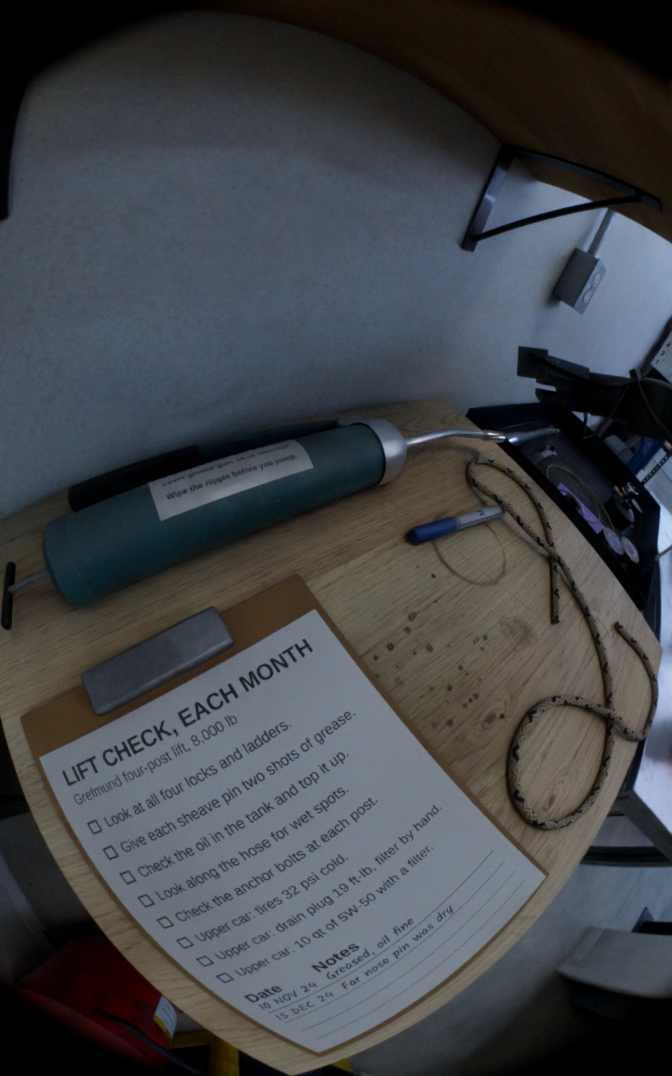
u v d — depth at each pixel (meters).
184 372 0.227
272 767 0.148
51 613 0.158
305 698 0.177
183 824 0.114
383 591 0.239
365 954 0.080
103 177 0.066
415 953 0.081
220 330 0.217
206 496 0.184
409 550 0.269
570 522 0.373
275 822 0.129
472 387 0.518
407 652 0.215
